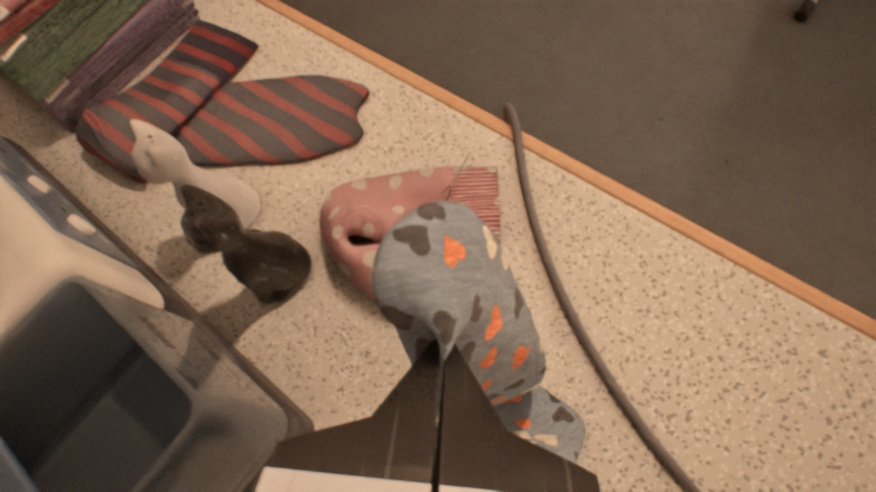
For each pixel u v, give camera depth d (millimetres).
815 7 1417
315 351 381
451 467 127
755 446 310
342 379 370
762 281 343
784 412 313
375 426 137
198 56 502
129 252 409
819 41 1378
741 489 303
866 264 1157
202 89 477
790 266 1185
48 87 464
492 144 418
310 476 120
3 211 307
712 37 1442
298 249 387
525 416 331
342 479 120
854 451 300
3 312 281
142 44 506
